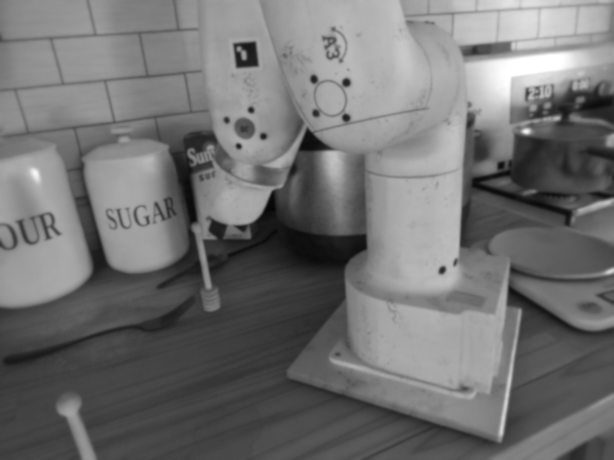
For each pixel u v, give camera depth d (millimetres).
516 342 430
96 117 712
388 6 225
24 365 461
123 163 586
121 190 592
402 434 339
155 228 624
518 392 369
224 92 347
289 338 467
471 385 361
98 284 623
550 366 395
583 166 780
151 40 711
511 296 506
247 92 344
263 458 329
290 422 360
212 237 741
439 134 334
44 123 686
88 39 676
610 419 368
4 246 538
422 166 333
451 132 335
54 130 695
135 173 591
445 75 287
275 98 346
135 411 386
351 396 377
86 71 688
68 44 668
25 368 456
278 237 730
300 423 358
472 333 345
